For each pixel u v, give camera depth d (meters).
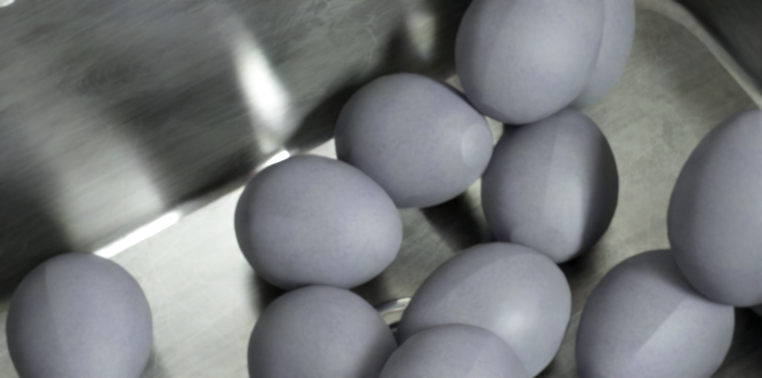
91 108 0.629
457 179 0.667
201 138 0.685
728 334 0.641
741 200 0.591
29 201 0.651
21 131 0.616
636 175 0.723
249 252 0.663
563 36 0.646
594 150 0.667
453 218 0.711
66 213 0.671
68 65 0.603
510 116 0.662
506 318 0.625
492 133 0.734
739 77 0.748
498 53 0.647
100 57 0.610
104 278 0.638
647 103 0.742
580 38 0.650
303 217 0.645
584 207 0.656
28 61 0.589
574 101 0.710
